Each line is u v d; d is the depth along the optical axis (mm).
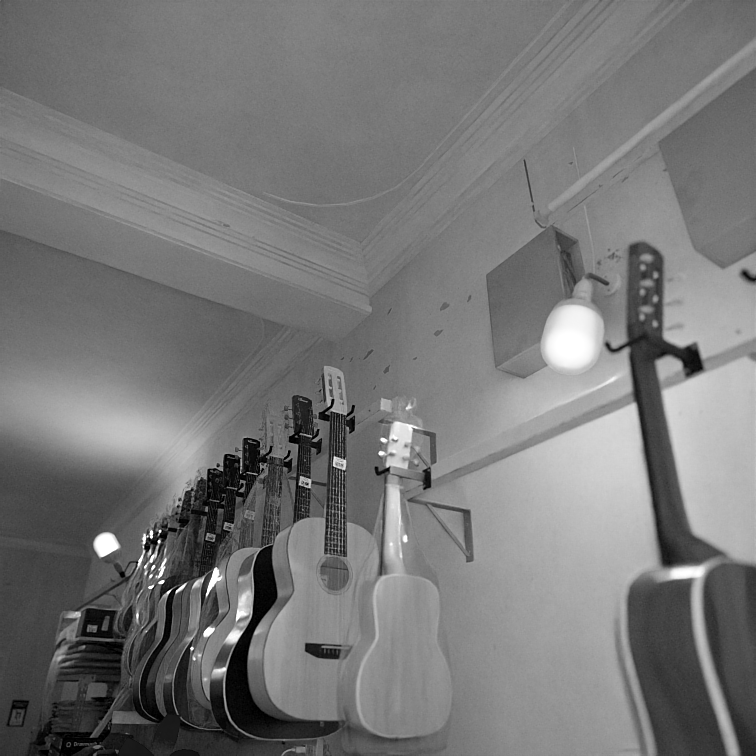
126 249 2136
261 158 2054
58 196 1913
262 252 2290
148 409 3881
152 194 2082
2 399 3773
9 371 3439
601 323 1227
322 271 2412
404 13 1605
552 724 1215
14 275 2639
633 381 877
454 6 1586
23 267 2588
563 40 1645
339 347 2671
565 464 1380
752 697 597
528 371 1544
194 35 1663
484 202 1981
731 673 592
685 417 1154
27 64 1737
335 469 1667
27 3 1577
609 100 1588
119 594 5410
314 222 2332
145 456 4653
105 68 1752
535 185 1768
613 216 1463
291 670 1354
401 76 1773
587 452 1336
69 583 7295
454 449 1755
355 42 1680
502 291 1594
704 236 1107
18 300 2809
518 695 1310
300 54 1714
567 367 1208
